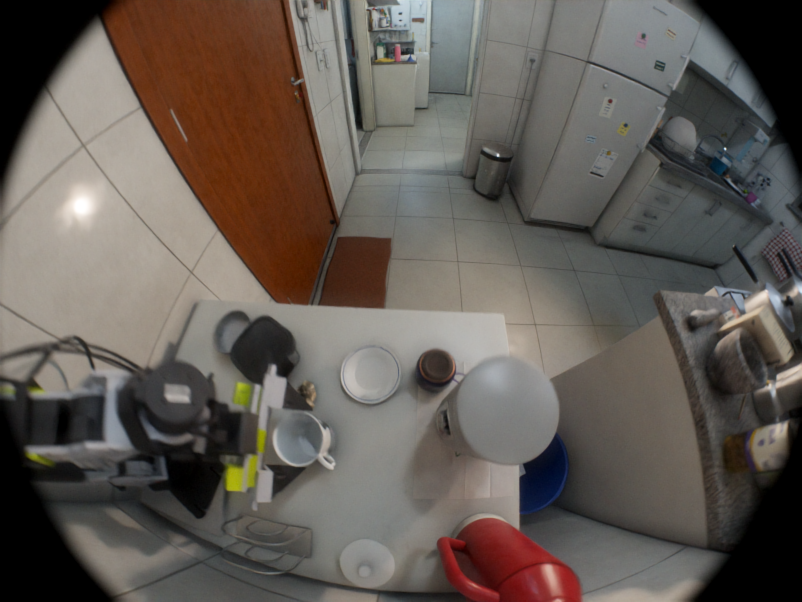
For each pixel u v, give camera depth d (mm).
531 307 1375
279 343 399
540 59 1151
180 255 488
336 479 348
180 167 429
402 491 338
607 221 1524
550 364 1179
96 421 118
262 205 838
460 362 459
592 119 965
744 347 228
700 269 1555
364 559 228
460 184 2073
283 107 837
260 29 531
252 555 259
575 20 691
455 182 2090
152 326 410
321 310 527
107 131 226
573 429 652
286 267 1081
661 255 1624
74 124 156
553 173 1320
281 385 296
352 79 2444
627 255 1619
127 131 268
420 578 254
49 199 154
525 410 224
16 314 117
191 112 417
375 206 1901
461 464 359
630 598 124
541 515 566
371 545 243
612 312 1333
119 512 204
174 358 474
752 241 1052
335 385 439
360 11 1575
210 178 551
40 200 138
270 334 408
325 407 416
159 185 389
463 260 1573
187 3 242
